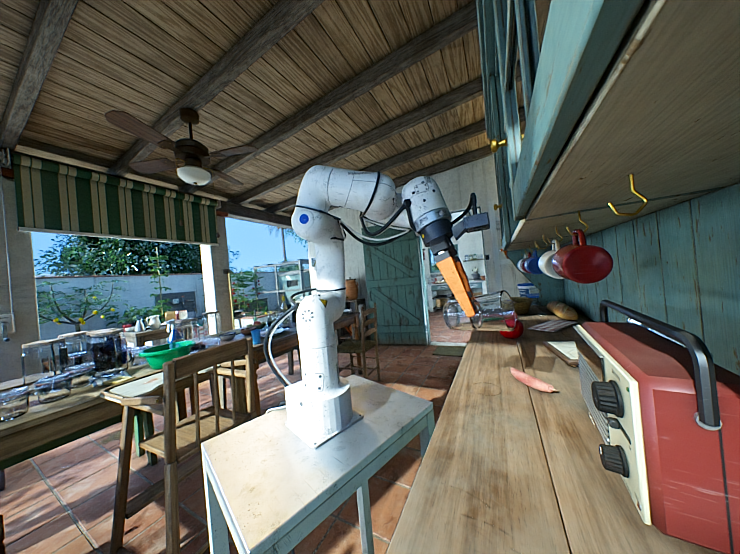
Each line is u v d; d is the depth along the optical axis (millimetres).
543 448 350
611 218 619
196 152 1777
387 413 538
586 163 247
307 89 1931
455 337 4118
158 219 2729
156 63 1567
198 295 7300
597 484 285
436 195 454
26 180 1971
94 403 1007
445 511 270
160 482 1122
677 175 314
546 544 229
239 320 3986
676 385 214
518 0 280
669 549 217
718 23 105
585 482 289
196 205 3092
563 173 269
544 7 318
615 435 287
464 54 1819
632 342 315
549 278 1476
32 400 1054
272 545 300
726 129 202
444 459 345
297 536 323
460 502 279
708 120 185
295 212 501
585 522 245
